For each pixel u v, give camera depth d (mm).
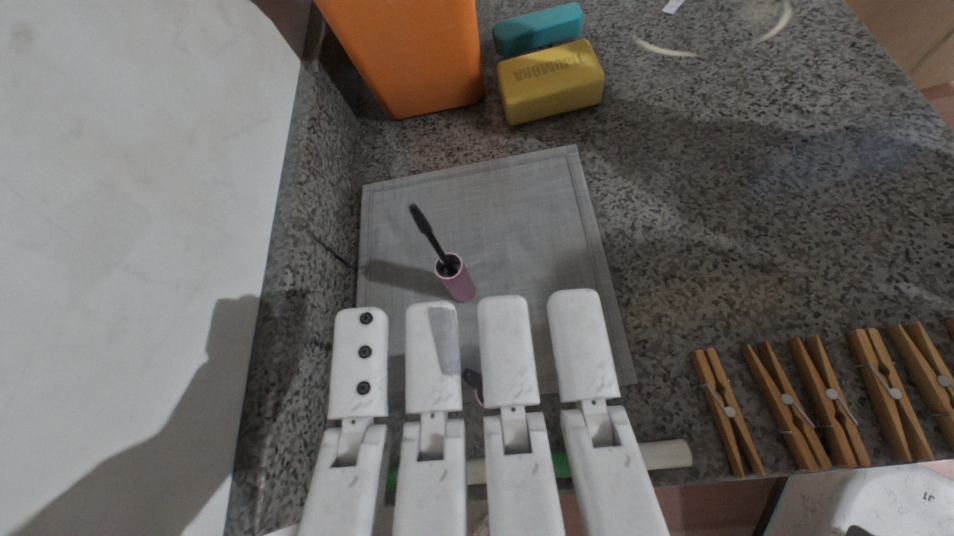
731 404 209
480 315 97
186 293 176
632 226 274
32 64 128
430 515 73
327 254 277
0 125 117
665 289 251
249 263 221
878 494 575
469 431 238
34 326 119
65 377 125
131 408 144
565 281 263
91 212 141
